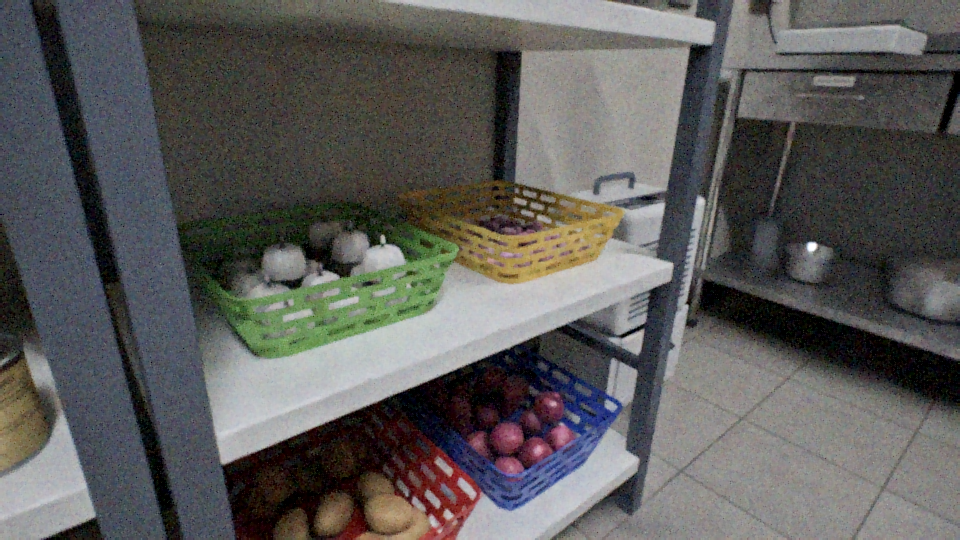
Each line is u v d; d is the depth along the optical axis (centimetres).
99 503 35.1
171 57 67.4
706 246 167.0
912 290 136.8
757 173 201.0
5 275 63.0
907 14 159.8
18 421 35.4
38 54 26.7
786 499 104.6
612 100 129.5
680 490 106.0
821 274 156.7
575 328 101.6
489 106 104.4
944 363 159.0
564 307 64.8
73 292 30.7
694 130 73.6
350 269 67.6
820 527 98.1
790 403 136.4
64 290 30.4
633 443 94.6
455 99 98.5
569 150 124.4
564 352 124.5
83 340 31.7
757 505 102.8
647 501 102.9
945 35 152.7
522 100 109.8
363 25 56.3
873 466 114.5
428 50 91.7
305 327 50.1
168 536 82.0
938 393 143.1
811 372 151.6
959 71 113.1
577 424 97.3
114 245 31.4
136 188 31.2
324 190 86.6
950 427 128.7
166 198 32.4
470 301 64.8
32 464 36.2
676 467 112.3
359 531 77.2
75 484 34.6
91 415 33.2
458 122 100.5
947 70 112.7
